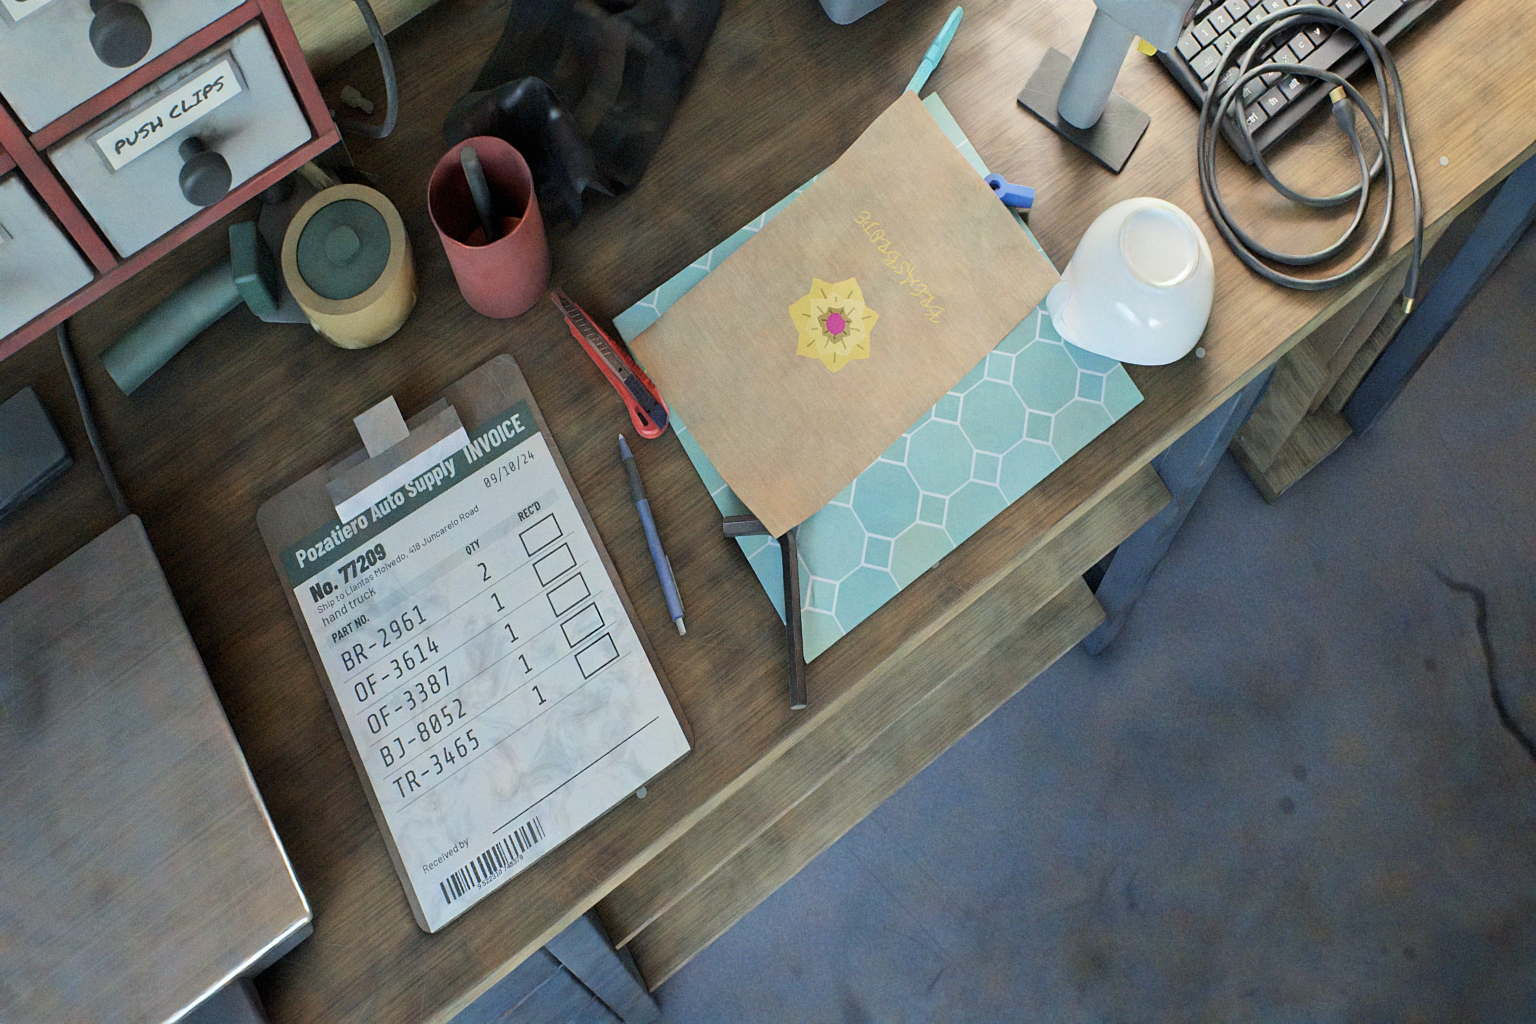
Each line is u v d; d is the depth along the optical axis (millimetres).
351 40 1234
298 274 1127
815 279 1177
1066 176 1209
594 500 1125
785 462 1129
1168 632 2030
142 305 1178
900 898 1922
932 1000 1883
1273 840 1942
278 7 823
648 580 1105
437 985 1016
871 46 1249
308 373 1159
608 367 1152
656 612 1097
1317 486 2094
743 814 1454
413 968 1020
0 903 986
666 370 1154
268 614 1099
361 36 1238
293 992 1016
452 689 1076
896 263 1181
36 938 979
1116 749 1980
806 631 1090
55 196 823
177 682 1031
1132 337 1128
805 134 1223
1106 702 2000
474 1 1266
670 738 1059
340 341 1151
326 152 1192
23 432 1128
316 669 1083
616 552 1112
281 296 1178
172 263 1190
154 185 860
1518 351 2157
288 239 1136
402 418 1126
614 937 1418
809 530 1114
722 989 1888
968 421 1140
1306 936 1904
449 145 1130
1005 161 1214
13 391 1156
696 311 1169
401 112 1232
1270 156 1214
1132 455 1134
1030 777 1969
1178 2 1030
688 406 1144
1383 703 1997
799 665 1068
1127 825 1949
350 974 1019
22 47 739
